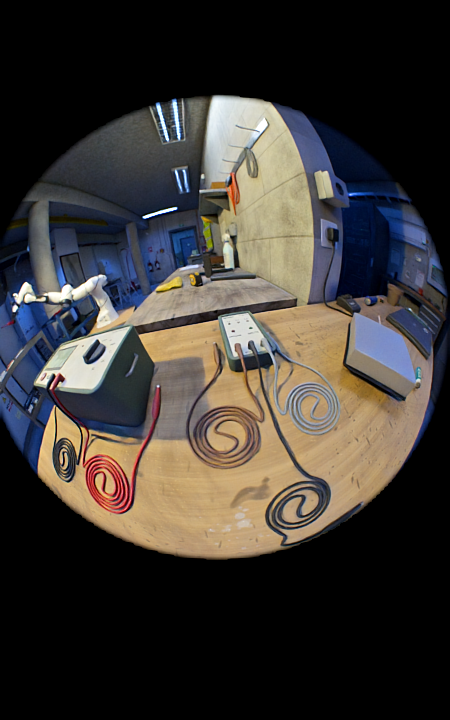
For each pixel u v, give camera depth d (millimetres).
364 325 129
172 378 190
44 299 398
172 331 305
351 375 130
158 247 4444
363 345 101
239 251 860
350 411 89
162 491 54
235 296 441
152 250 4455
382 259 764
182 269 1364
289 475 60
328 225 208
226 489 60
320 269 283
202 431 120
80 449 63
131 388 126
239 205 587
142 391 148
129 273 4705
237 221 713
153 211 3001
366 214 556
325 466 51
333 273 292
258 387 161
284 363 186
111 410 90
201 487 63
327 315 277
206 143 498
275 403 134
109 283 3305
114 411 93
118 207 1747
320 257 263
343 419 86
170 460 89
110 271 3502
